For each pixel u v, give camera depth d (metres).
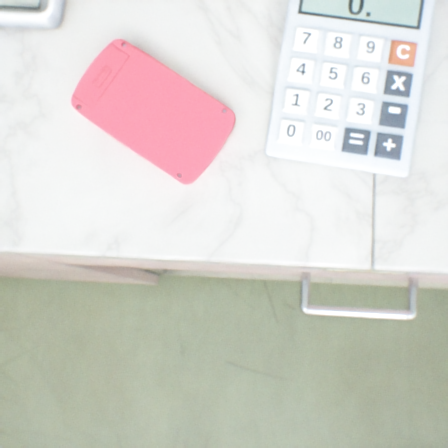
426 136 0.598
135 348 1.473
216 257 0.594
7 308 1.509
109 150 0.618
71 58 0.636
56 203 0.613
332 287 1.463
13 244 0.610
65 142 0.623
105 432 1.447
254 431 1.425
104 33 0.638
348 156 0.588
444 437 1.395
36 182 0.618
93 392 1.463
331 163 0.590
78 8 0.644
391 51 0.588
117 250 0.602
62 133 0.624
